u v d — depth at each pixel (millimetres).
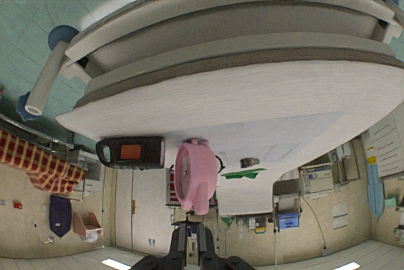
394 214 993
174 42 239
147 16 164
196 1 150
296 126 239
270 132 263
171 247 112
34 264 966
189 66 162
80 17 472
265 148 364
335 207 1957
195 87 149
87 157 2362
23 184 1412
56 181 1407
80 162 2510
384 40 126
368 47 123
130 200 3075
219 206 1677
